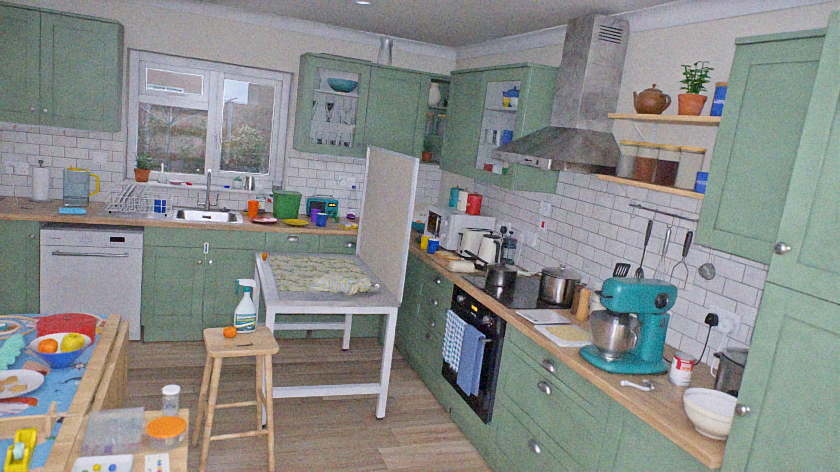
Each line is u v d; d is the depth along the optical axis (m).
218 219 4.400
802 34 1.766
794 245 1.505
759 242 1.879
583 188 3.248
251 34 4.354
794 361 1.497
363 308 3.212
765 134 1.887
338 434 3.195
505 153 3.137
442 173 5.142
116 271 3.824
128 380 3.497
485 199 4.342
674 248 2.612
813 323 1.449
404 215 3.292
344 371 3.999
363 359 4.240
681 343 2.547
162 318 4.008
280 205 4.439
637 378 2.175
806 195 1.481
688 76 2.403
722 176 2.024
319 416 3.361
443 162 4.332
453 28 3.952
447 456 3.115
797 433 1.481
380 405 3.380
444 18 3.639
